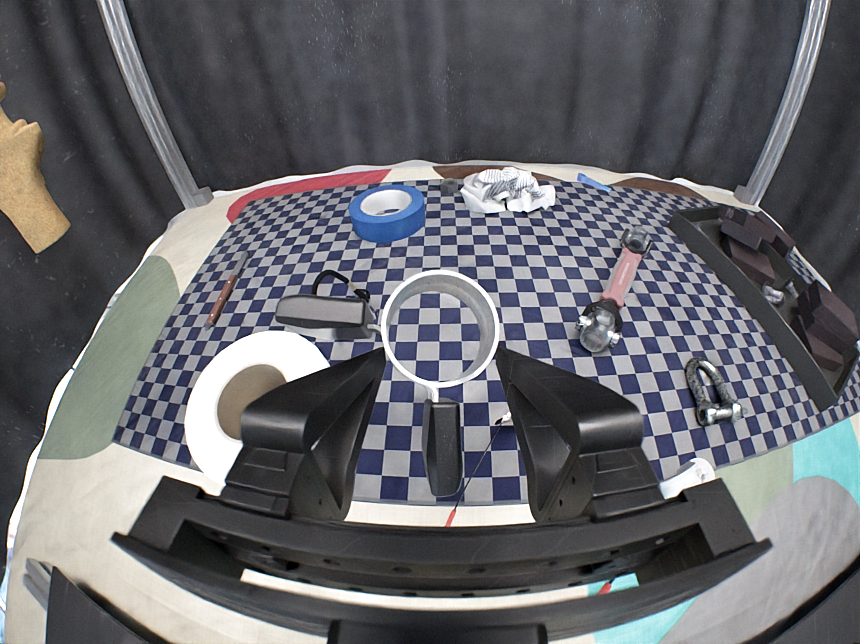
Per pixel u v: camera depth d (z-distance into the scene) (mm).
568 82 463
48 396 305
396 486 247
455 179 572
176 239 561
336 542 53
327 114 552
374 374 130
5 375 216
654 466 228
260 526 54
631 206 494
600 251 416
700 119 458
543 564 52
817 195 321
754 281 349
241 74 460
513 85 488
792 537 137
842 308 209
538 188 476
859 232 230
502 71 469
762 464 198
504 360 131
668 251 411
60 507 202
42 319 291
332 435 109
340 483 97
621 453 65
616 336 286
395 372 319
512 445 262
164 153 518
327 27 412
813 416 205
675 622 135
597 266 396
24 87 153
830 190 279
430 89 502
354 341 348
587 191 529
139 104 413
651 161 563
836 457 161
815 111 253
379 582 63
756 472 195
